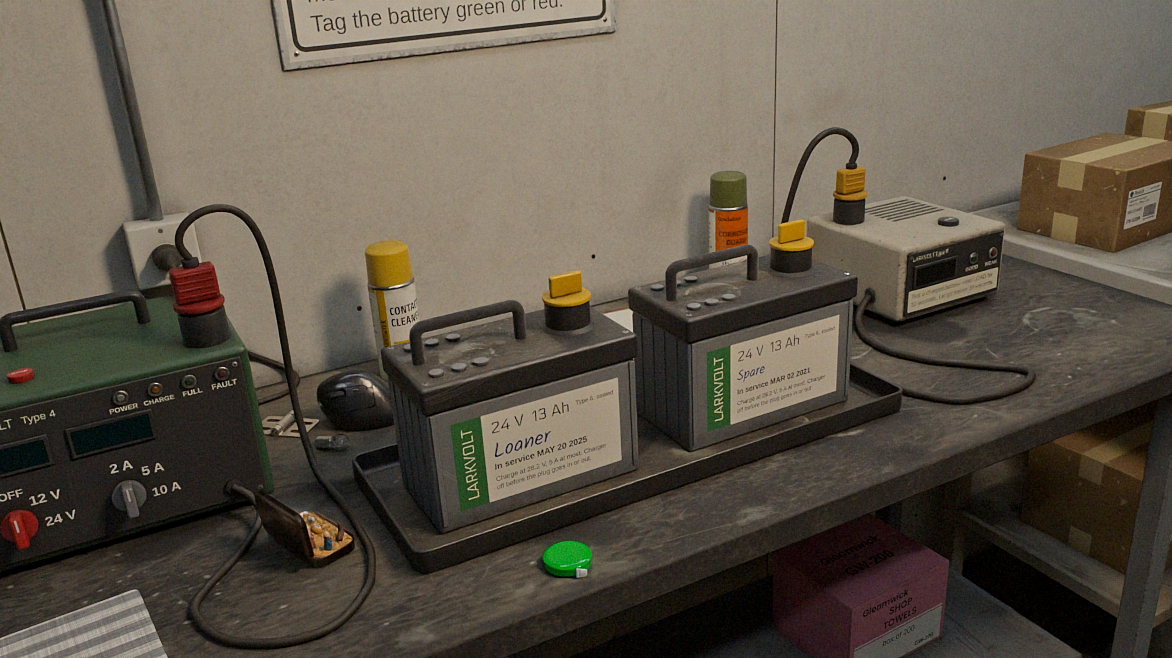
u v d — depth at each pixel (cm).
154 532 111.7
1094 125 218.9
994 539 216.5
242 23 131.4
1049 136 213.1
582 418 110.9
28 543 101.3
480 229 157.0
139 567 105.6
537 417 108.0
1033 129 210.1
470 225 156.0
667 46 162.5
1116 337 145.1
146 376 104.4
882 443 120.7
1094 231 180.6
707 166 173.7
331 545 103.8
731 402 120.7
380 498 110.0
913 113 192.6
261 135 137.0
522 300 164.7
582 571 99.1
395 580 100.9
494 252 159.4
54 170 126.5
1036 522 215.8
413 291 141.5
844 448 120.1
